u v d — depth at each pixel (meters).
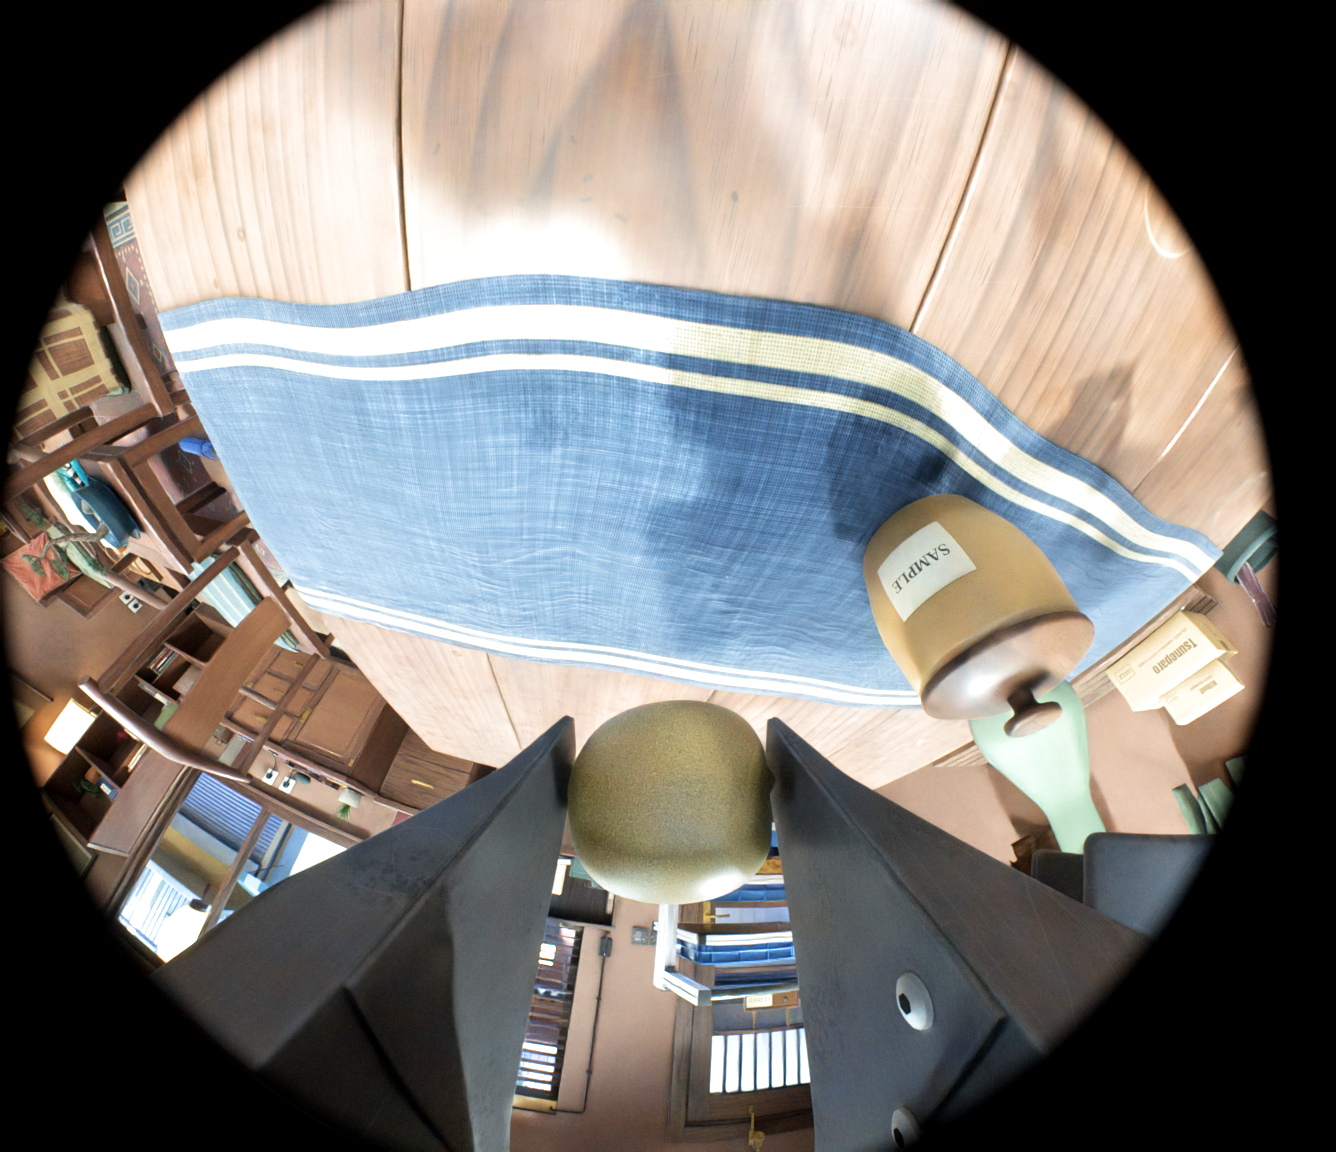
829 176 0.067
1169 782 0.471
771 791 0.073
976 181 0.057
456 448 0.139
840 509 0.139
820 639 0.199
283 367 0.113
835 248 0.080
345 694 1.733
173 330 0.094
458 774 1.431
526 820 0.054
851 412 0.111
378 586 0.212
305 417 0.131
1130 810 0.558
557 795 0.069
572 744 0.082
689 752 0.065
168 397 0.454
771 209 0.076
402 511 0.165
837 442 0.120
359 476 0.152
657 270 0.091
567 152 0.070
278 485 0.160
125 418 0.378
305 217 0.076
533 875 0.054
